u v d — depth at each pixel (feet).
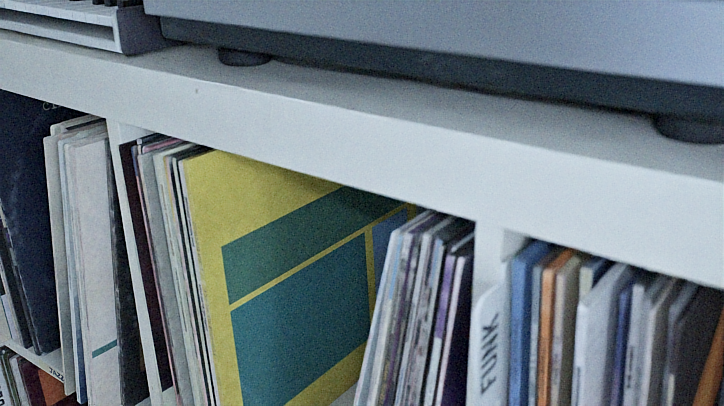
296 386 2.322
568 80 1.182
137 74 1.783
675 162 1.105
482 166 1.253
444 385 1.455
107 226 2.152
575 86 1.179
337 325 2.447
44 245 2.713
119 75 1.831
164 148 1.914
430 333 1.472
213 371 2.048
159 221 1.944
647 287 1.218
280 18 1.481
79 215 2.060
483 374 1.327
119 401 2.502
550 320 1.295
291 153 1.538
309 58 1.503
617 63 1.103
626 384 1.278
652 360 1.209
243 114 1.591
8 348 3.049
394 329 1.537
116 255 2.170
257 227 2.041
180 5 1.649
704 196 1.040
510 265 1.329
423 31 1.288
